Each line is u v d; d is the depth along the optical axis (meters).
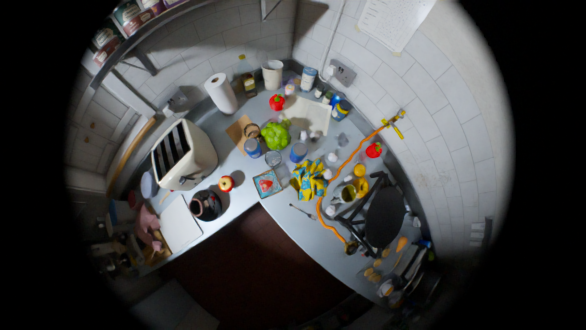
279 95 0.525
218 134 0.559
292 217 0.469
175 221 0.378
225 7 0.186
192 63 0.311
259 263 1.032
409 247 0.387
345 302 0.660
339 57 0.431
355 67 0.407
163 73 0.235
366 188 0.488
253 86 0.564
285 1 0.267
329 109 0.646
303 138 0.545
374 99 0.439
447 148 0.198
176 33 0.154
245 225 1.185
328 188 0.519
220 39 0.308
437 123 0.213
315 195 0.505
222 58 0.399
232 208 0.458
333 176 0.538
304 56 0.588
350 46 0.344
